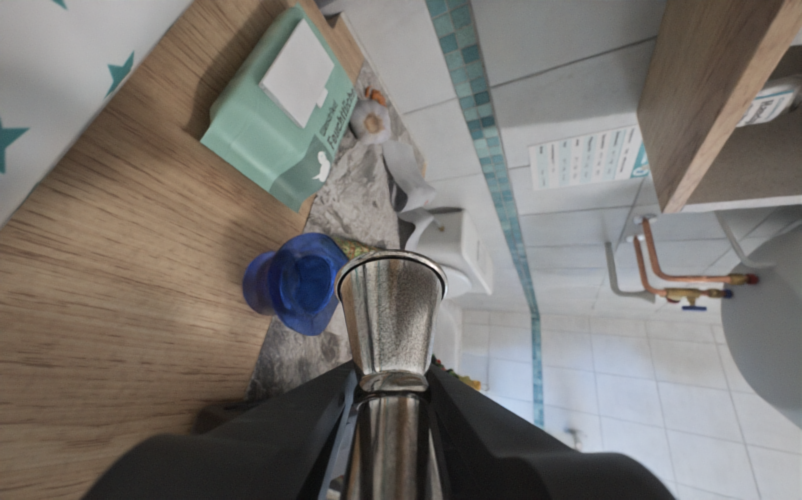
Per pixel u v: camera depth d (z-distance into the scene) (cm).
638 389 136.3
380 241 43.2
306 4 32.0
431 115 50.6
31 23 10.0
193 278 20.5
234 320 22.9
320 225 32.0
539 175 60.0
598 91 41.8
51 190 14.8
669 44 31.1
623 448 129.8
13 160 10.2
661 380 134.2
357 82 40.0
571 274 106.2
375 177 42.9
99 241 16.3
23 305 13.8
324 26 34.5
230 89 20.6
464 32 37.6
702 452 119.1
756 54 19.1
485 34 37.4
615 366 143.9
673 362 135.1
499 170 60.9
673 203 33.9
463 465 7.6
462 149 56.9
